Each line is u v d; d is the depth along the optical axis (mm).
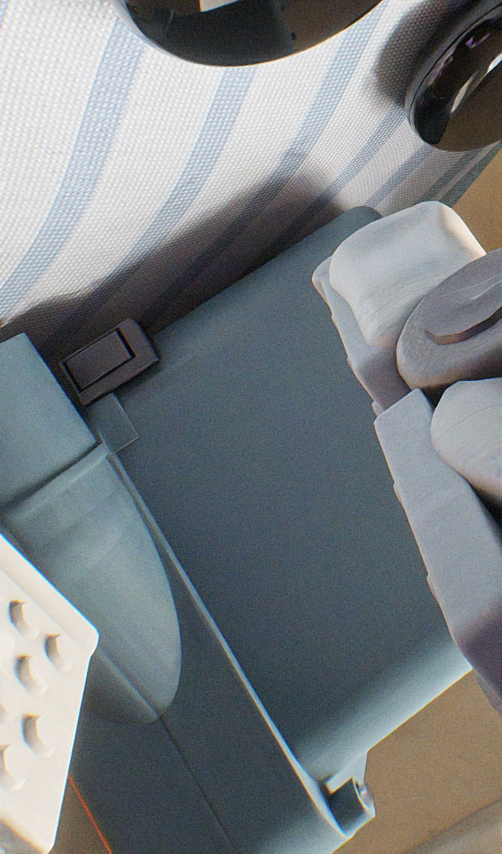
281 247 303
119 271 255
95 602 216
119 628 218
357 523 240
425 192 337
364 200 313
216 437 242
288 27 176
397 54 252
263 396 245
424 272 70
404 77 264
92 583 216
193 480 239
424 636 235
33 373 226
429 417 54
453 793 496
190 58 172
